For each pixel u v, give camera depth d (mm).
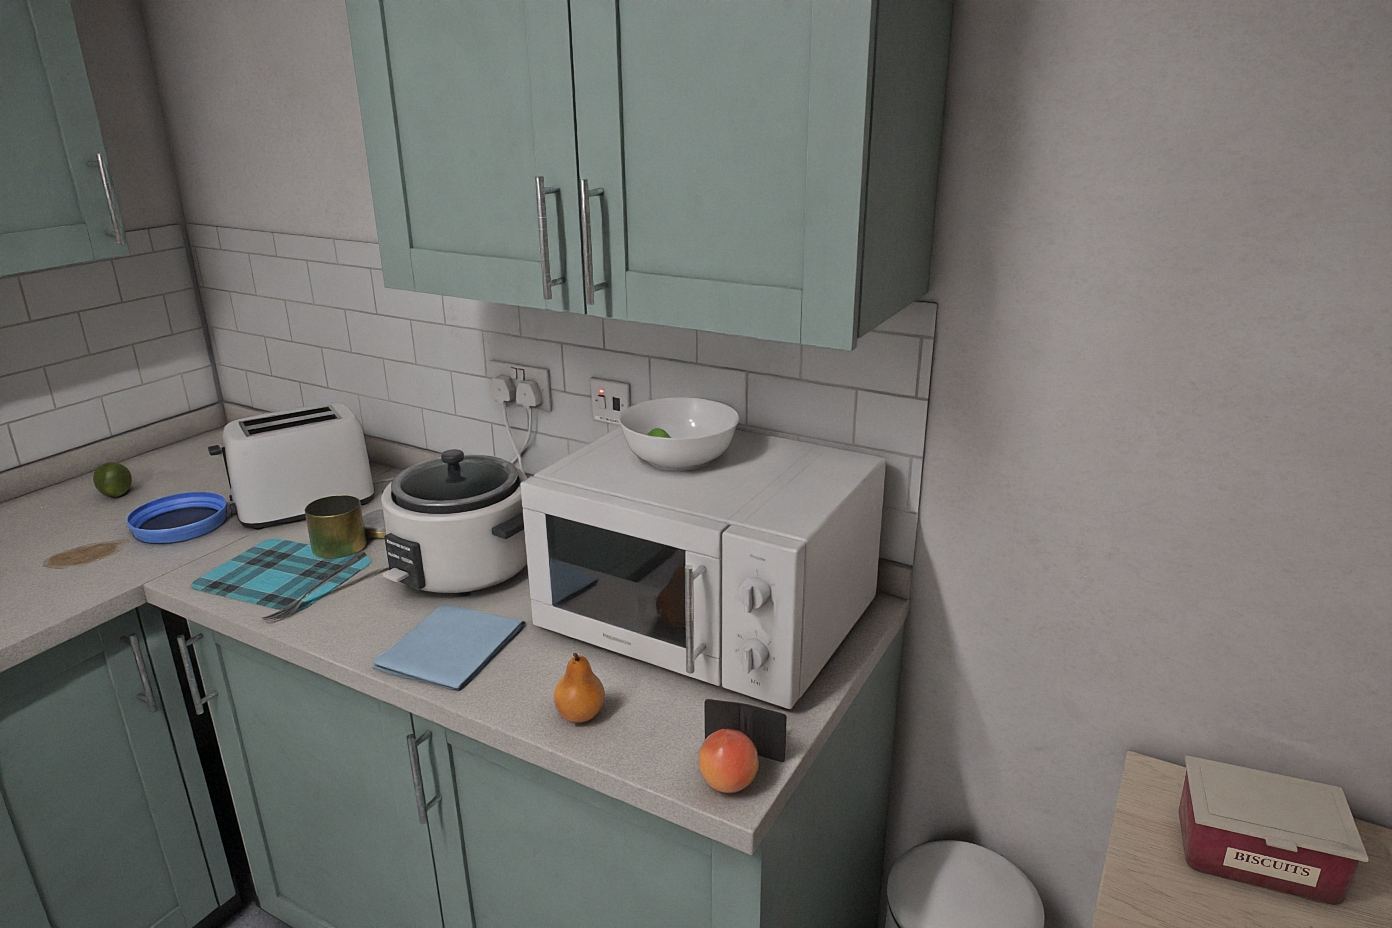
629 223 1275
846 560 1404
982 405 1440
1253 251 1195
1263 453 1269
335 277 2057
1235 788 1278
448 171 1401
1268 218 1175
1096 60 1209
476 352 1923
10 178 1653
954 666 1622
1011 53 1255
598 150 1251
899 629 1612
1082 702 1526
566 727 1301
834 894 1550
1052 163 1276
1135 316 1290
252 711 1736
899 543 1585
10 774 1587
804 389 1575
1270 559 1310
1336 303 1170
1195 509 1337
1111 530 1407
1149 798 1391
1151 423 1327
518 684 1394
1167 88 1181
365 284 2017
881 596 1615
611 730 1294
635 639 1412
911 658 1660
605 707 1341
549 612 1487
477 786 1456
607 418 1796
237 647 1666
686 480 1416
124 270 2153
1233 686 1395
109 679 1709
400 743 1508
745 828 1125
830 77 1066
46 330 2032
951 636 1605
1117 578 1427
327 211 2009
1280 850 1205
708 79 1148
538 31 1234
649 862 1310
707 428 1543
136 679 1746
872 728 1571
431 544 1555
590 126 1244
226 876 2009
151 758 1803
